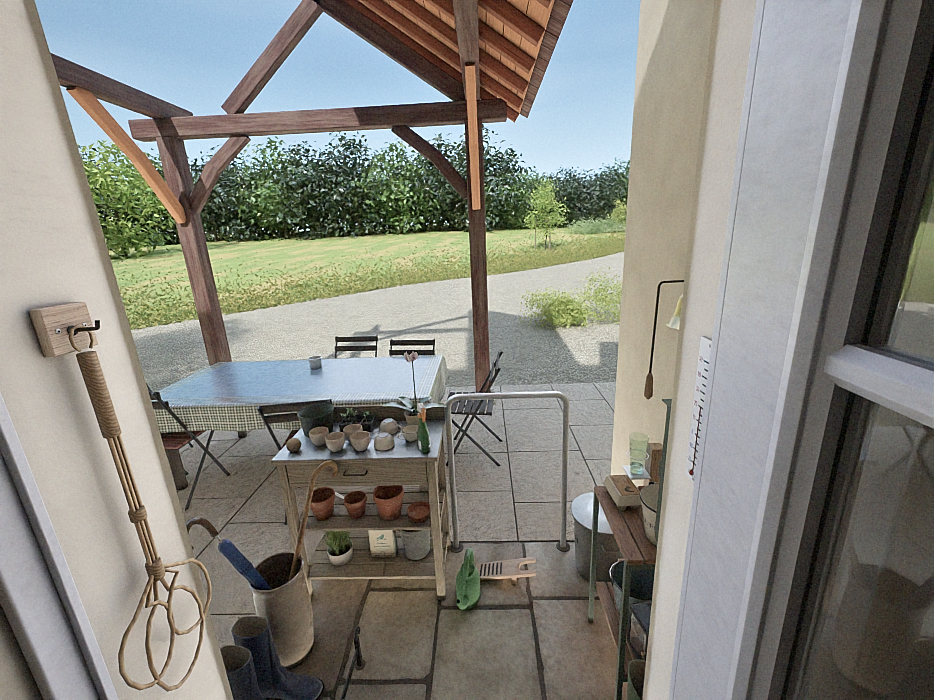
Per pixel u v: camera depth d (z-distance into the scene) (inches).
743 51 19.89
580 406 163.91
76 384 24.80
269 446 143.34
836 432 10.77
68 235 24.64
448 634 73.11
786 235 11.40
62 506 23.80
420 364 134.30
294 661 68.16
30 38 23.04
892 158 8.95
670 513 29.54
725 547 14.93
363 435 75.22
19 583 20.92
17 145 22.17
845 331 10.05
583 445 134.28
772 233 11.98
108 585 26.47
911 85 8.56
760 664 13.36
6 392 21.25
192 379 129.86
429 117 141.86
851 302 9.85
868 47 8.72
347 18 135.29
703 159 23.66
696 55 63.33
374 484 73.28
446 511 89.68
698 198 24.32
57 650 22.63
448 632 73.48
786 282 11.44
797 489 11.50
